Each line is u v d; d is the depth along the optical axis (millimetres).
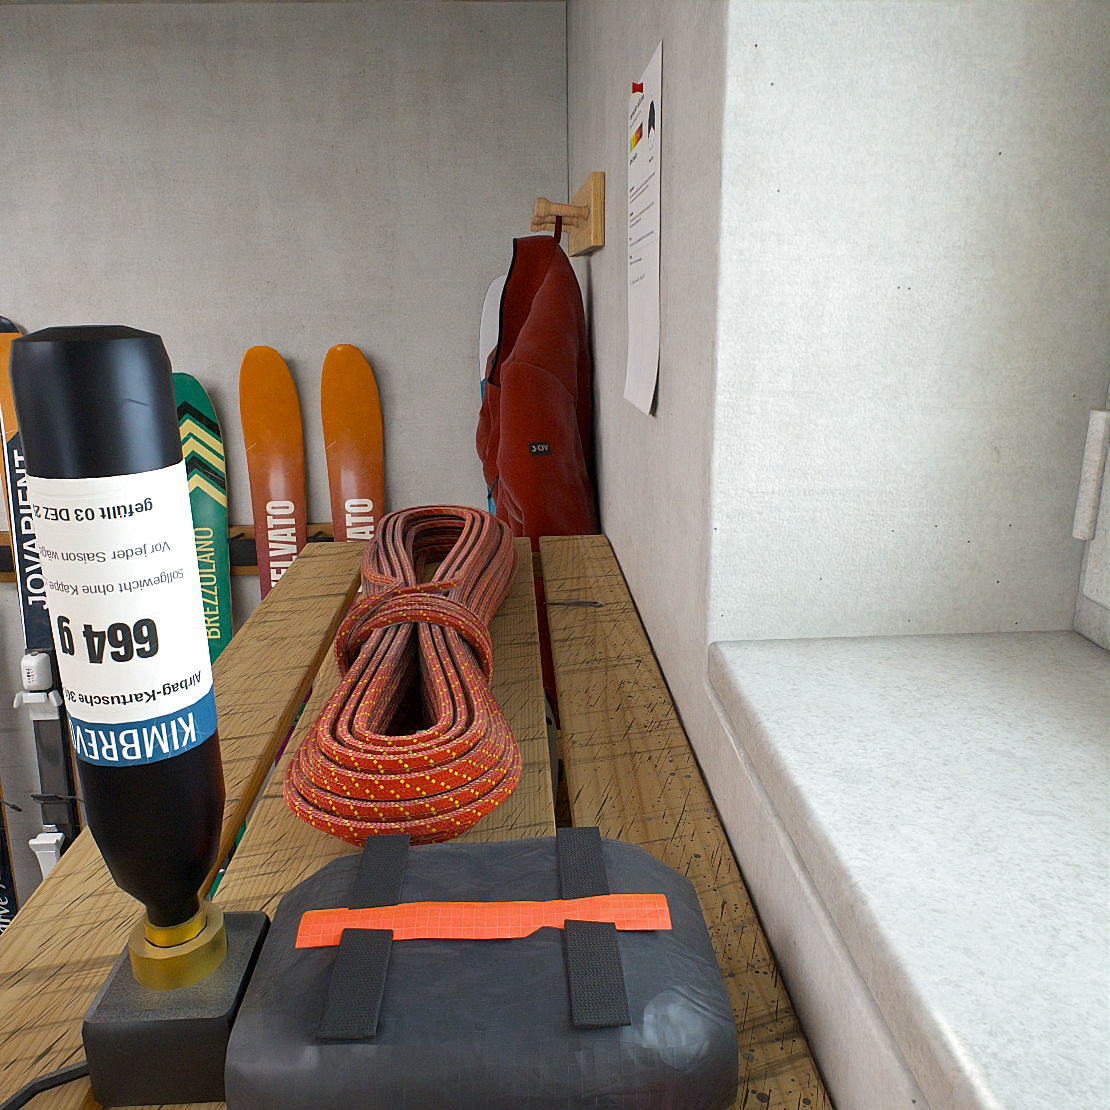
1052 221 564
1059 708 524
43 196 1820
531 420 1281
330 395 1924
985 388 591
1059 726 503
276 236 1859
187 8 1742
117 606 330
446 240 1876
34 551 1969
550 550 1180
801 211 556
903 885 373
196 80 1776
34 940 483
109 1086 376
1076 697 537
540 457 1278
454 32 1772
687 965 385
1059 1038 296
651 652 849
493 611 903
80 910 506
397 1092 336
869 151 549
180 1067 375
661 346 775
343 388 1919
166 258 1862
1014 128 549
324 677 805
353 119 1806
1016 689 549
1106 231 568
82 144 1798
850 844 400
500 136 1827
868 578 623
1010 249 568
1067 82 543
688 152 639
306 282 1886
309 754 565
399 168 1835
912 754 476
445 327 1923
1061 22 534
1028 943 339
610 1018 344
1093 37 537
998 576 627
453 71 1791
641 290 875
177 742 353
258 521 1981
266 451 1957
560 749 1272
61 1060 407
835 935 389
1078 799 432
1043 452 604
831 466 601
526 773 640
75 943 480
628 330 984
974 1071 285
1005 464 606
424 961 378
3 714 2116
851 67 536
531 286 1403
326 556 1170
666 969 376
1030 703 530
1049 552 624
